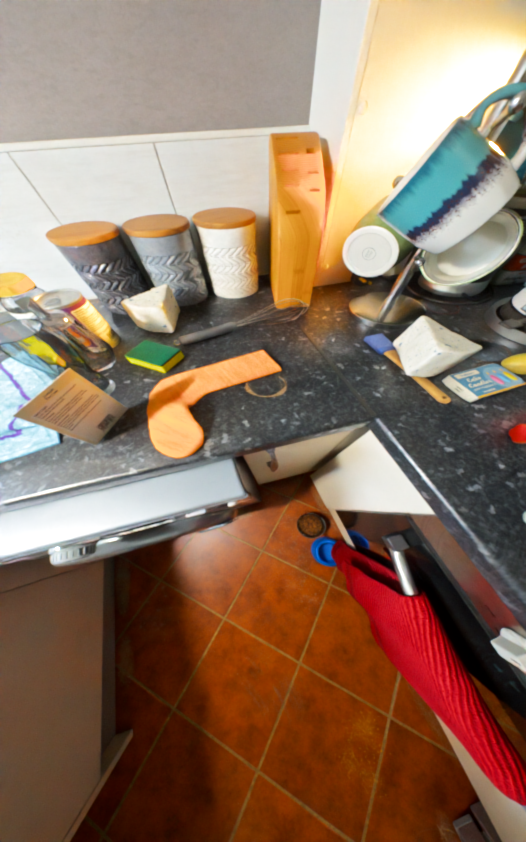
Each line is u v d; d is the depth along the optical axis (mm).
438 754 666
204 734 696
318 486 928
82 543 350
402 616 373
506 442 309
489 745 281
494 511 260
